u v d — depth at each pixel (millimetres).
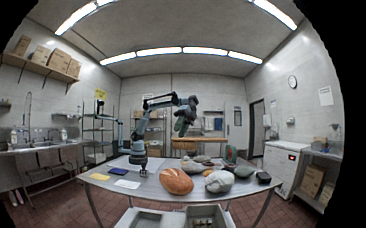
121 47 2343
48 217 457
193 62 3232
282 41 892
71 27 940
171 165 902
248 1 451
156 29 1800
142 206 1480
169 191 483
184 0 942
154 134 4222
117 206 1378
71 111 2100
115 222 1006
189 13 1272
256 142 3639
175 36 2044
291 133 1391
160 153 3806
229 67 3170
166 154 4156
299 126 1103
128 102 4375
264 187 369
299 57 593
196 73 3990
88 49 2046
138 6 1073
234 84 3783
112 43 2095
